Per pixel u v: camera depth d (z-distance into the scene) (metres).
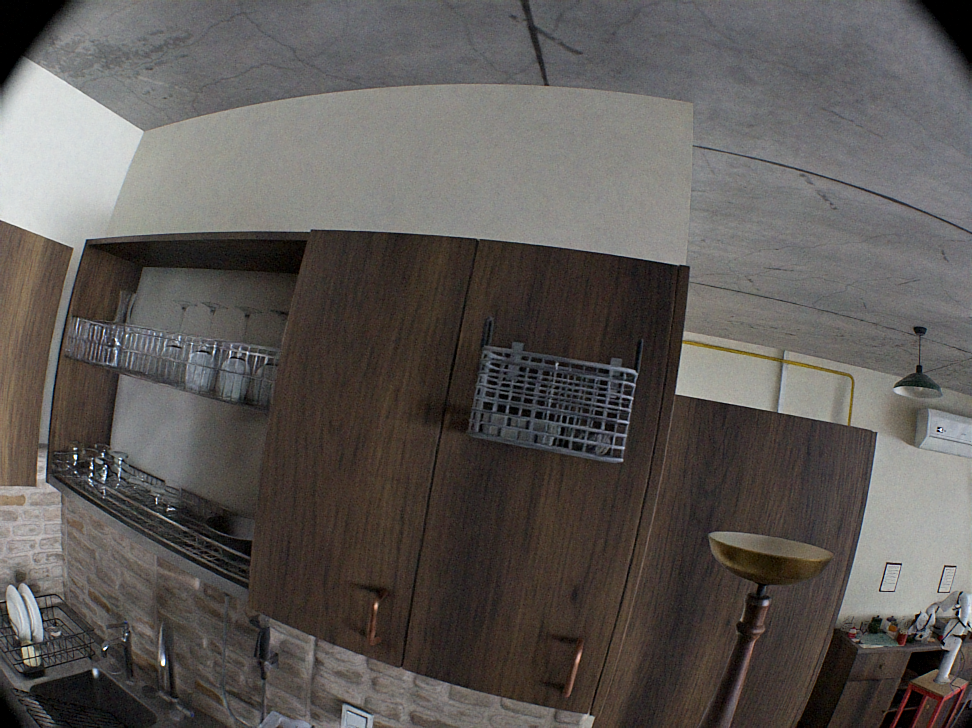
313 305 0.910
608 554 0.763
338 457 0.870
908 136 0.852
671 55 0.948
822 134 1.026
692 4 0.761
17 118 0.922
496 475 0.811
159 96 1.297
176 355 1.010
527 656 0.772
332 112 1.324
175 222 1.422
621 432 0.778
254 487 1.227
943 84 0.610
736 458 1.168
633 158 1.127
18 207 1.073
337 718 1.144
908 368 2.808
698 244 2.003
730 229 1.778
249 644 1.211
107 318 1.299
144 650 1.304
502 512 0.804
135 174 1.523
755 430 1.164
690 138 1.101
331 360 0.890
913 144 0.868
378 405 0.863
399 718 1.105
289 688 1.174
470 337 0.841
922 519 2.927
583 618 0.760
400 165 1.251
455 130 1.230
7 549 1.159
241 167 1.379
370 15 0.966
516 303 0.830
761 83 0.935
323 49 1.110
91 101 1.229
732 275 2.239
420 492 0.834
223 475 1.252
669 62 0.976
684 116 1.109
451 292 0.855
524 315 0.826
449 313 0.852
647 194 1.112
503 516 0.803
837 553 1.079
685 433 1.201
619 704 1.160
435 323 0.856
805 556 0.842
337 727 1.136
